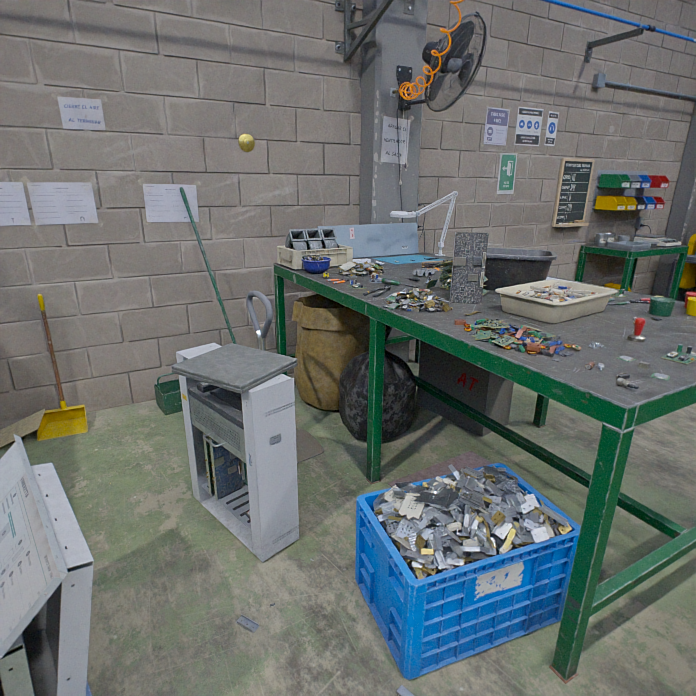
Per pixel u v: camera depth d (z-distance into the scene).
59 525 1.012
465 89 2.891
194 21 2.561
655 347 1.431
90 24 2.351
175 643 1.436
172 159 2.707
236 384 1.494
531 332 1.490
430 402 2.918
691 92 4.830
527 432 2.688
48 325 2.652
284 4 2.751
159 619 1.515
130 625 1.494
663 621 1.519
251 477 1.640
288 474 1.719
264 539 1.712
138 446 2.519
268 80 2.831
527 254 2.299
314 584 1.652
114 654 1.401
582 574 1.220
